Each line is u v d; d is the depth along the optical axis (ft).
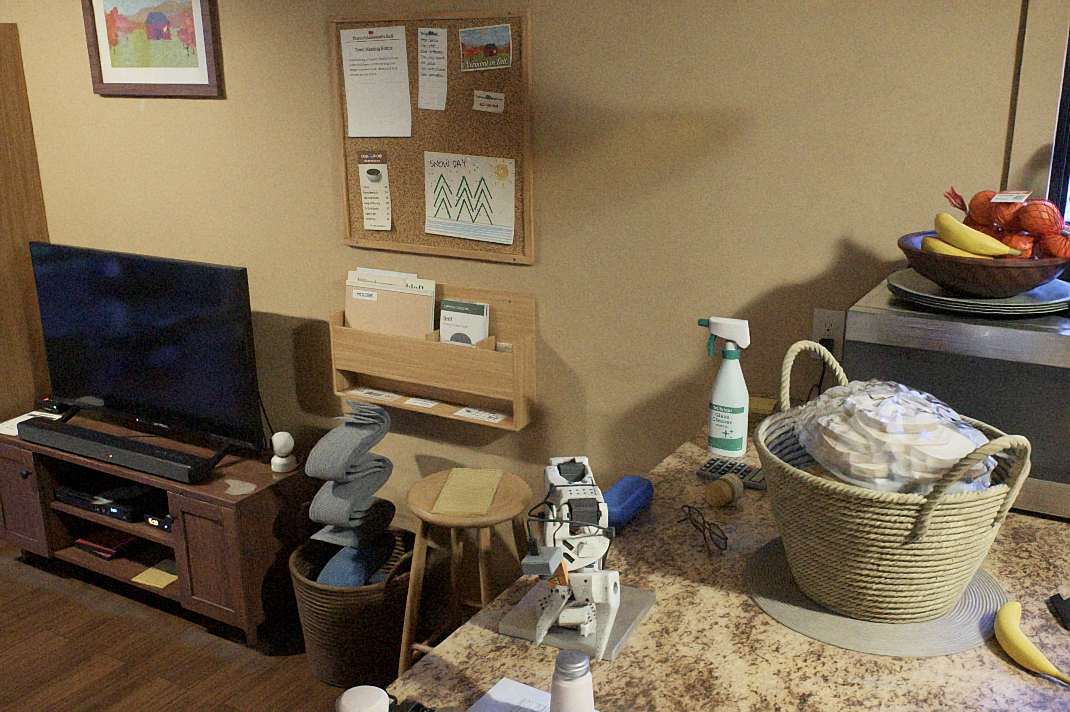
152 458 9.967
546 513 4.457
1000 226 5.856
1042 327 5.577
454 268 9.107
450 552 10.002
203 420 10.409
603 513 3.903
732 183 7.618
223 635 10.300
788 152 7.350
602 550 3.881
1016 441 4.095
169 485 9.838
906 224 7.066
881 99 6.942
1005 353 5.615
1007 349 5.604
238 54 9.752
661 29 7.594
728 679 4.343
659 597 4.997
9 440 11.056
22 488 11.217
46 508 11.154
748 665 4.439
